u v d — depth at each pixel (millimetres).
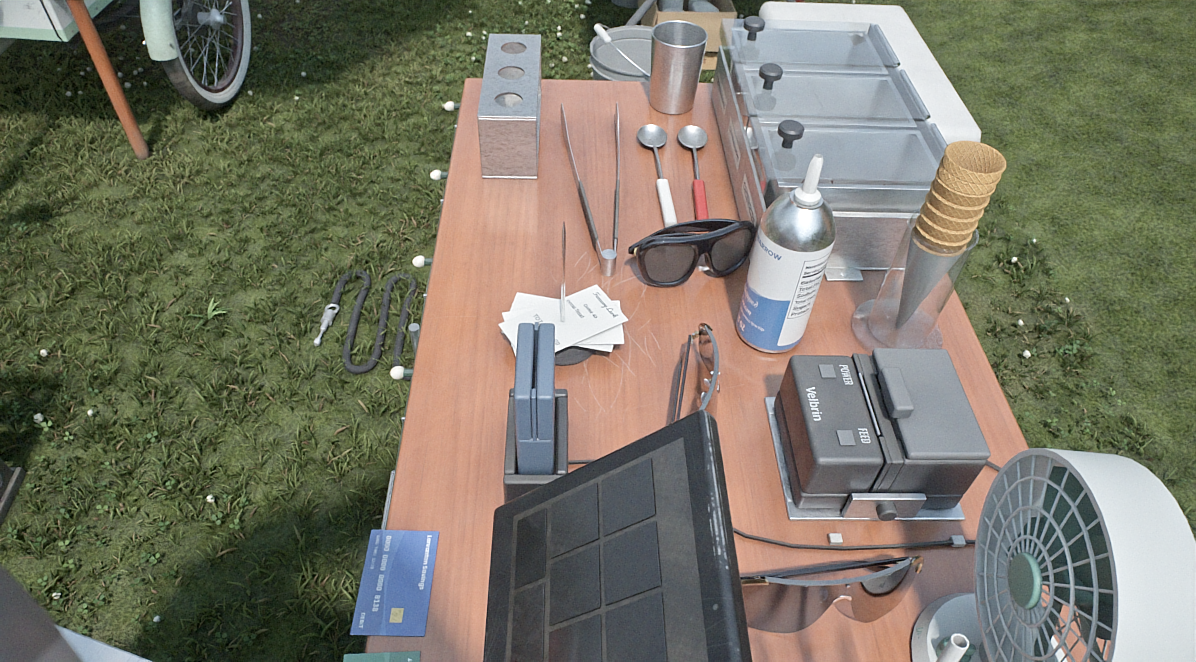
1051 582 446
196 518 1477
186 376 1702
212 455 1576
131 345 1767
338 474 1530
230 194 2144
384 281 1927
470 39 2767
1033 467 485
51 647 141
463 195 930
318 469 1560
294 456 1559
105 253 1949
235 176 2199
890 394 619
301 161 2253
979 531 546
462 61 2652
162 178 2186
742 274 849
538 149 993
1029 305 1927
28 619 140
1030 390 1732
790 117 973
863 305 822
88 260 1937
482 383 739
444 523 639
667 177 964
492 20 2869
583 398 730
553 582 502
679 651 415
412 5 2906
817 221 665
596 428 707
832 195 801
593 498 518
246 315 1839
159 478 1512
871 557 627
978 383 753
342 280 1901
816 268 692
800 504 645
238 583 1382
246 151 2281
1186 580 394
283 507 1487
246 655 1311
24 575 1395
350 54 2676
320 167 2225
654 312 807
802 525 646
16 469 1516
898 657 573
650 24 2593
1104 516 411
